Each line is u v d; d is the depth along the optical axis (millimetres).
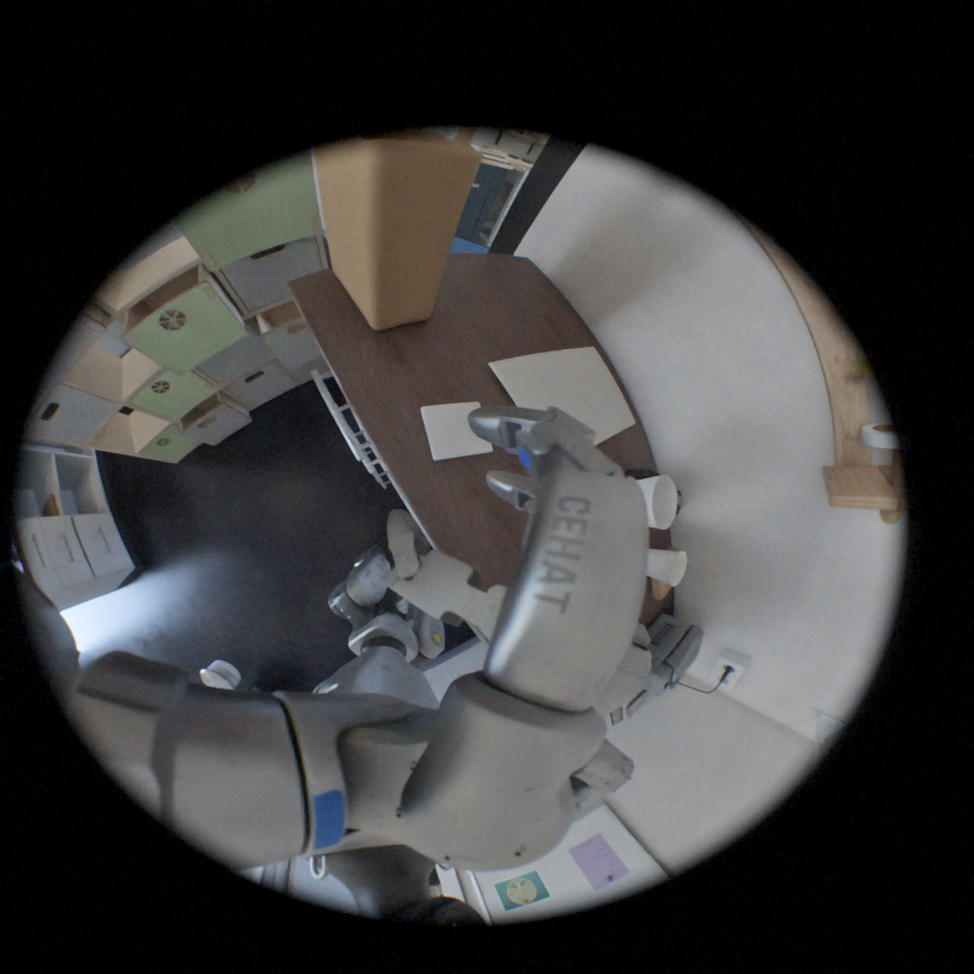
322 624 1050
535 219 146
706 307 110
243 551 891
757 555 223
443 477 250
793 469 126
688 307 131
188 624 781
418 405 231
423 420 232
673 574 296
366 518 1065
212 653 837
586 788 119
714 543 310
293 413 888
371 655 276
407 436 233
